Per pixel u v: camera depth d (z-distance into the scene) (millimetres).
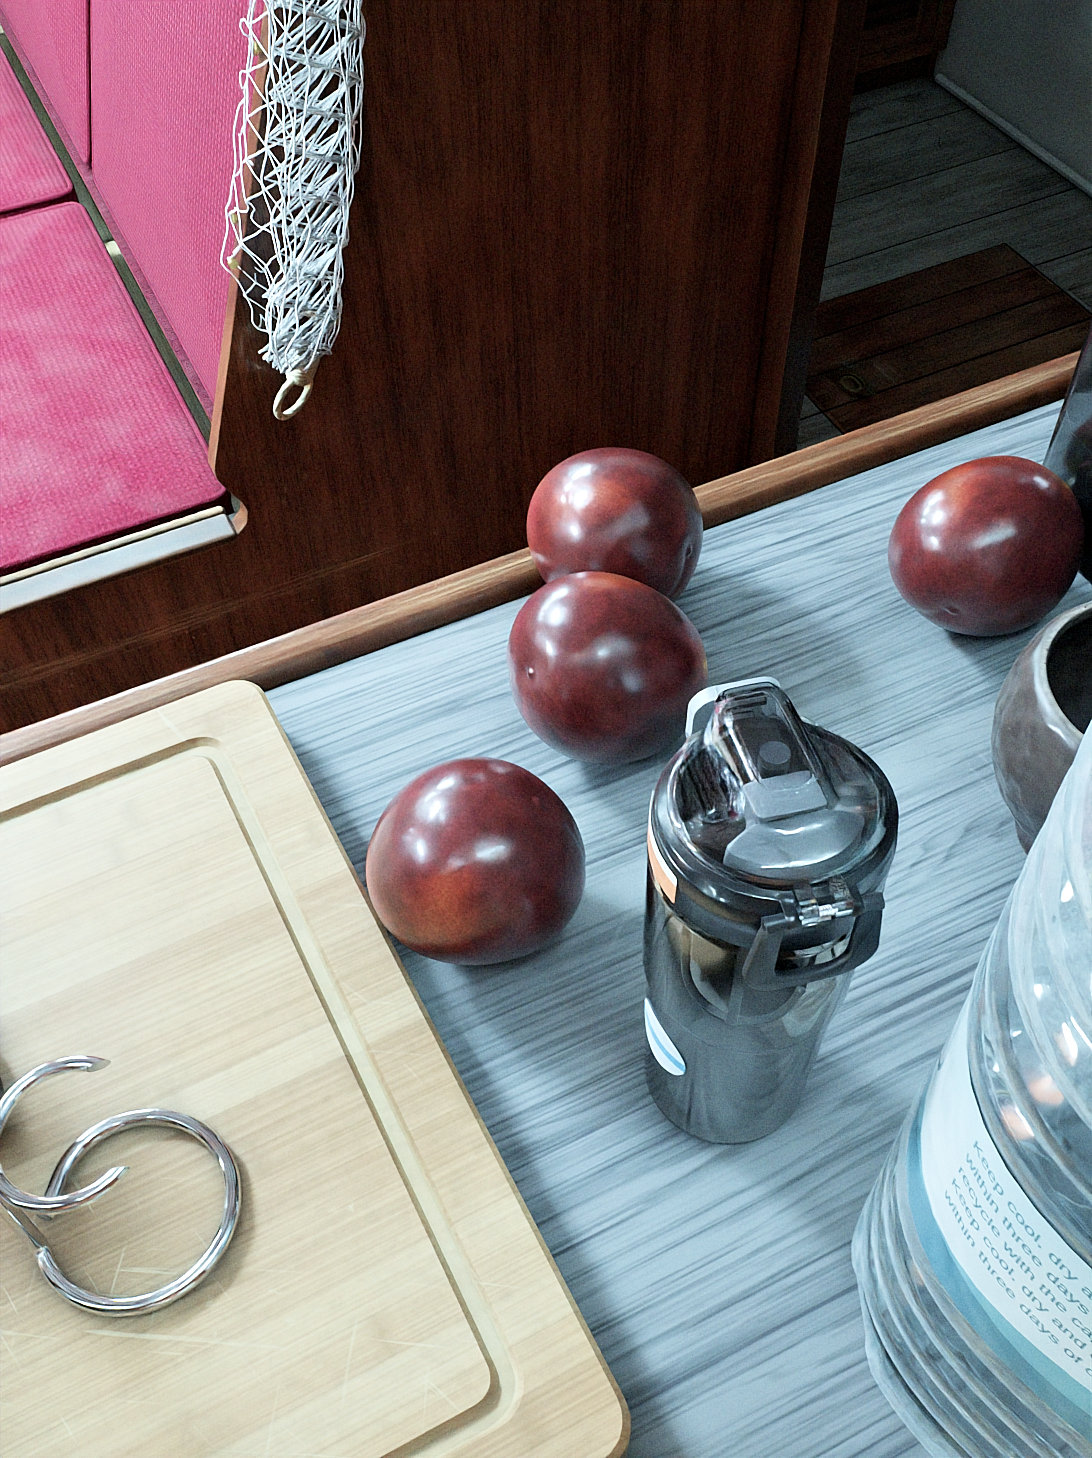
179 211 1290
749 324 1386
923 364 2099
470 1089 448
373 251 1135
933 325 2158
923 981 469
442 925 429
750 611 574
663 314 1325
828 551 595
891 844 322
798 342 1377
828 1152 433
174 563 1275
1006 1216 276
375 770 528
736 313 1367
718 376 1419
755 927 321
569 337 1293
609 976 472
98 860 479
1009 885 492
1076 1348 278
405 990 446
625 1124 440
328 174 1069
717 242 1291
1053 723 428
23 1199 325
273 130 976
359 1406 371
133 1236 399
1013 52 2423
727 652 561
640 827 510
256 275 1103
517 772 447
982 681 549
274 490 1266
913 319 2168
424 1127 418
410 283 1173
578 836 453
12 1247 398
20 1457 365
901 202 2368
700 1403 390
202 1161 413
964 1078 284
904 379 2078
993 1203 279
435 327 1217
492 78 1073
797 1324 402
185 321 1368
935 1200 310
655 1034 403
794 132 1232
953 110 2550
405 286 1172
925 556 522
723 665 557
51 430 1344
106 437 1342
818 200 1256
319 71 953
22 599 1230
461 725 540
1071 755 423
